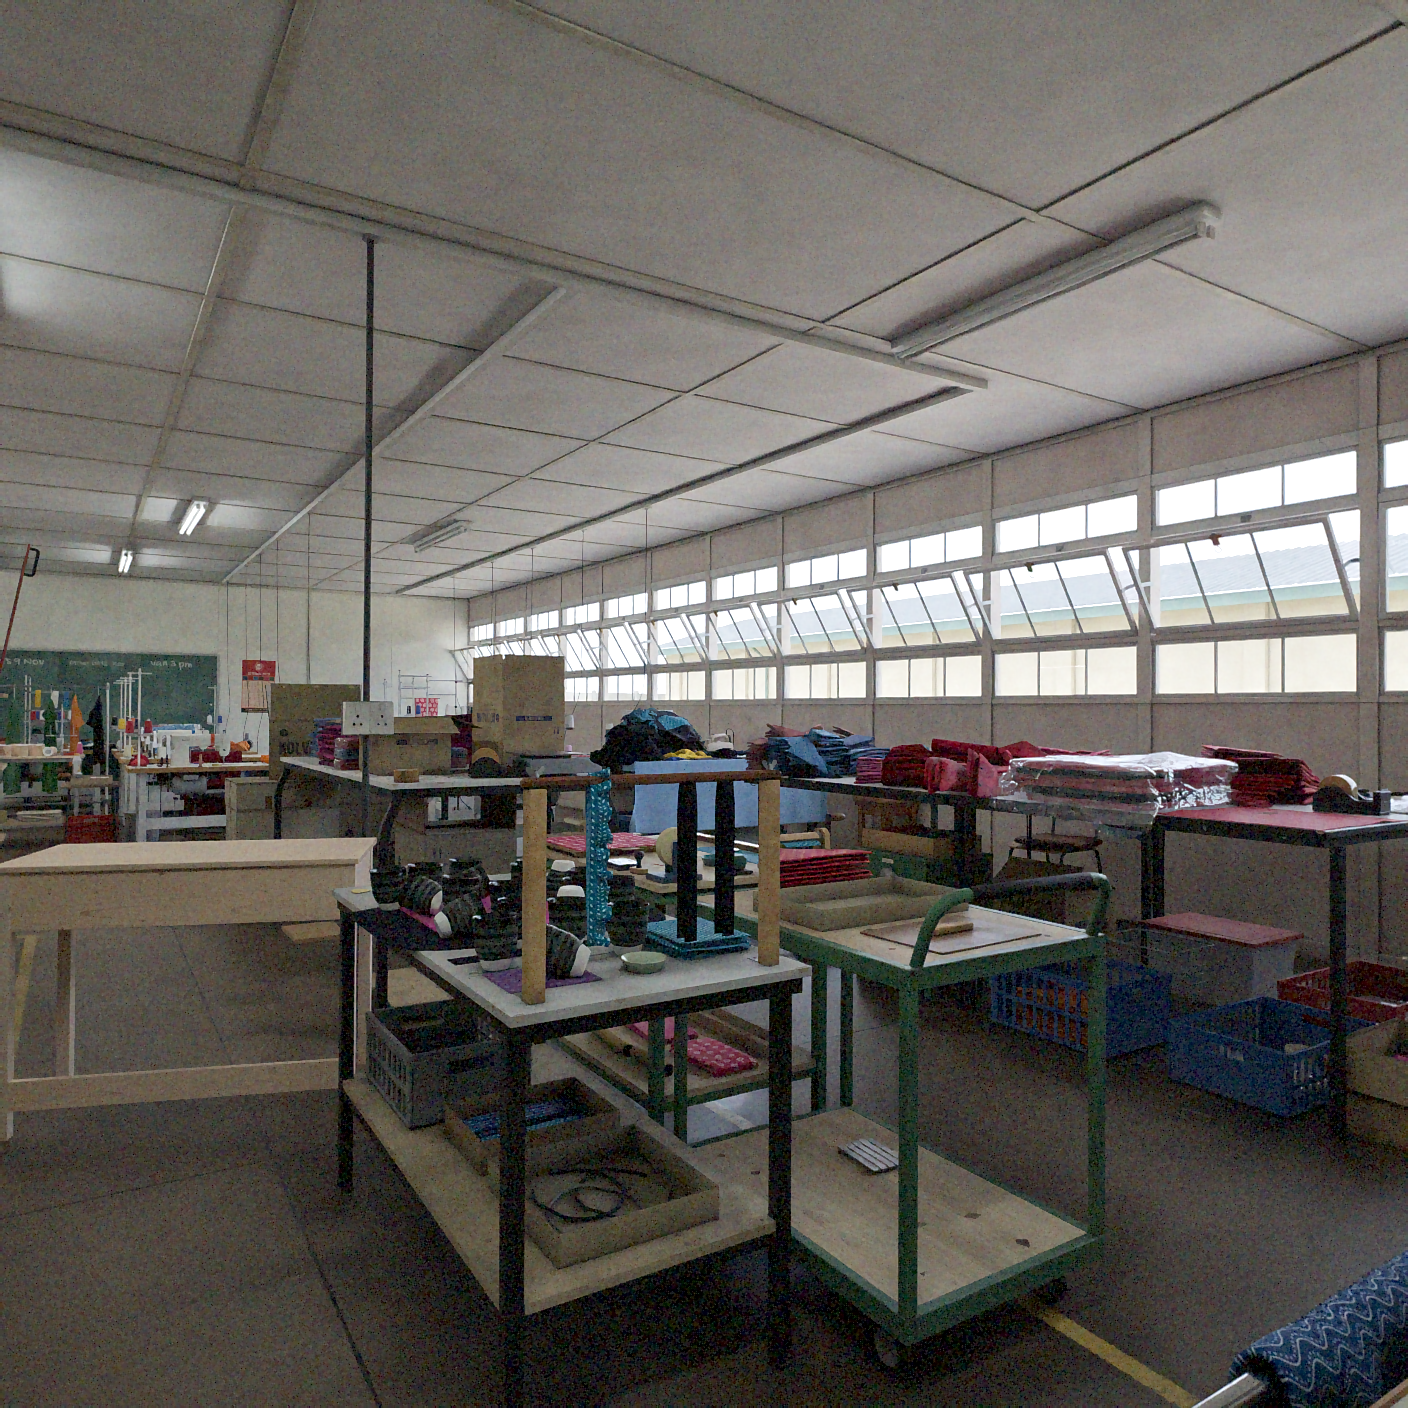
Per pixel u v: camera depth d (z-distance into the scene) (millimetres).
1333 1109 2904
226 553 11386
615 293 4128
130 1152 2764
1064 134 3044
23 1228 2358
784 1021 1872
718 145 3113
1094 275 3827
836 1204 2158
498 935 1784
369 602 3603
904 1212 1754
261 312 4446
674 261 3920
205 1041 3687
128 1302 2067
